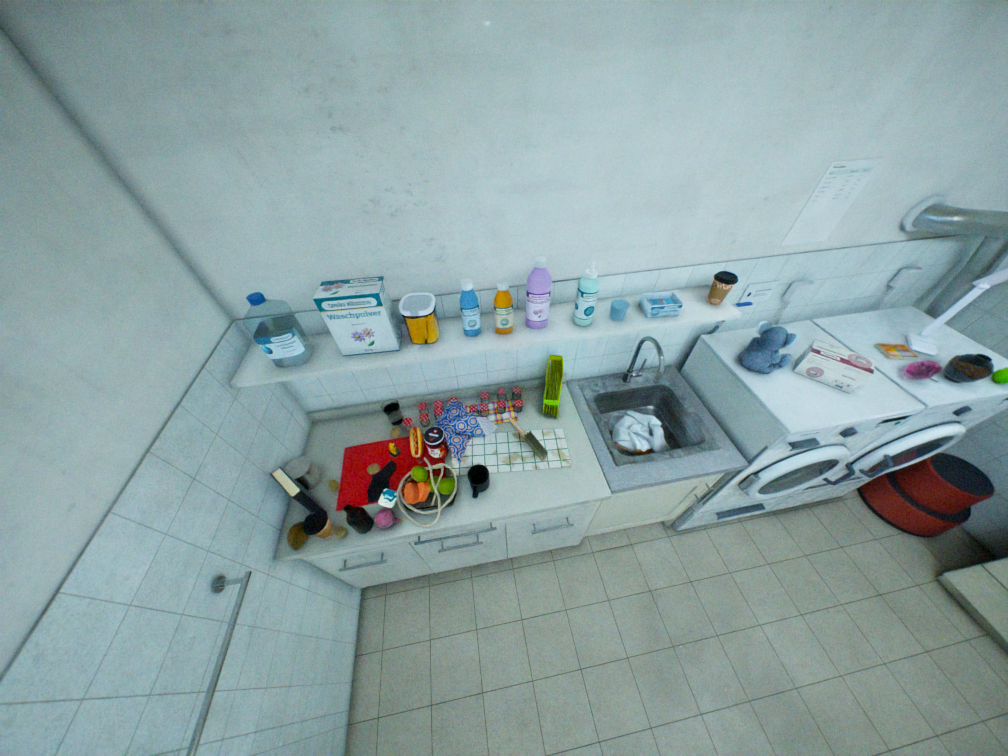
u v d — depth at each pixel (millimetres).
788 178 1124
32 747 521
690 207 1140
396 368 1445
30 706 526
